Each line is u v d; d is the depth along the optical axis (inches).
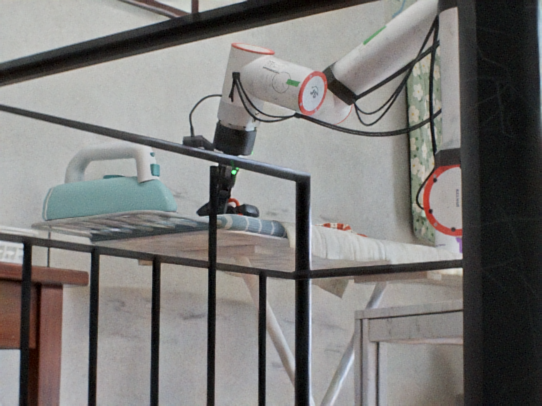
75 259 95.35
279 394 113.06
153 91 103.85
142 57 103.19
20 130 92.24
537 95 6.71
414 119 130.69
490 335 6.43
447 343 85.59
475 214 6.58
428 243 135.35
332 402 104.63
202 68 108.96
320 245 91.00
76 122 22.41
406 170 133.23
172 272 103.63
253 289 94.40
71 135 96.21
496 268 6.48
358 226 125.26
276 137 116.22
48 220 87.57
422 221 130.16
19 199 91.57
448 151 75.63
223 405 106.99
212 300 24.71
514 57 6.66
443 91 77.53
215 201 25.04
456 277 114.55
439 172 75.78
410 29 85.56
